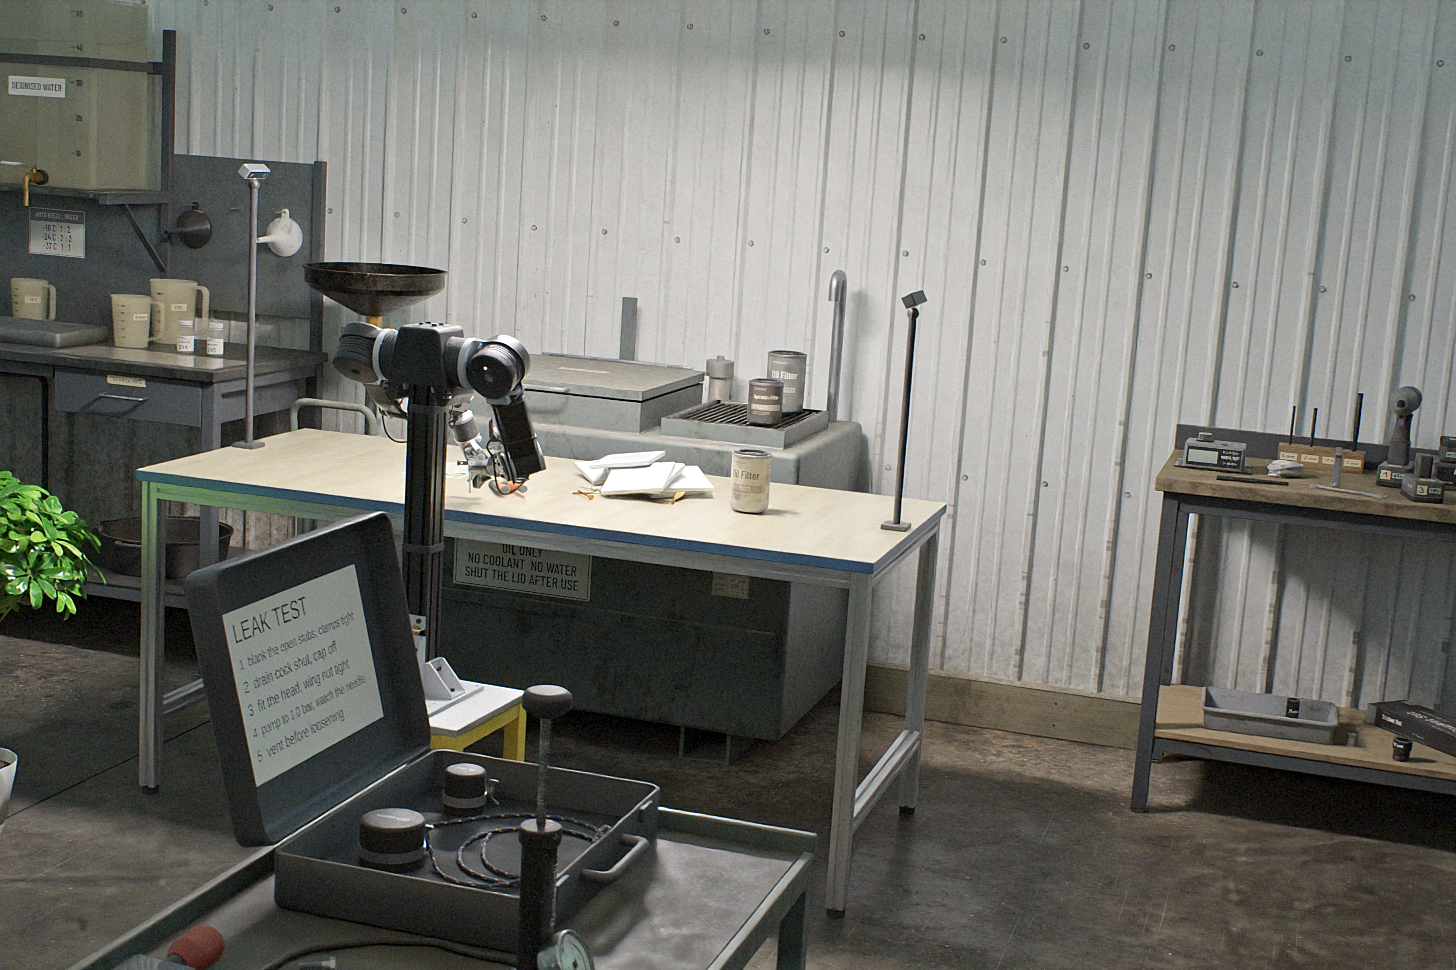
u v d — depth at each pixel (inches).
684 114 226.68
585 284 233.52
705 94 225.53
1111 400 216.90
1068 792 205.22
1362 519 189.36
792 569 164.34
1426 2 201.17
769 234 225.63
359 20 237.16
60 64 233.03
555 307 235.11
